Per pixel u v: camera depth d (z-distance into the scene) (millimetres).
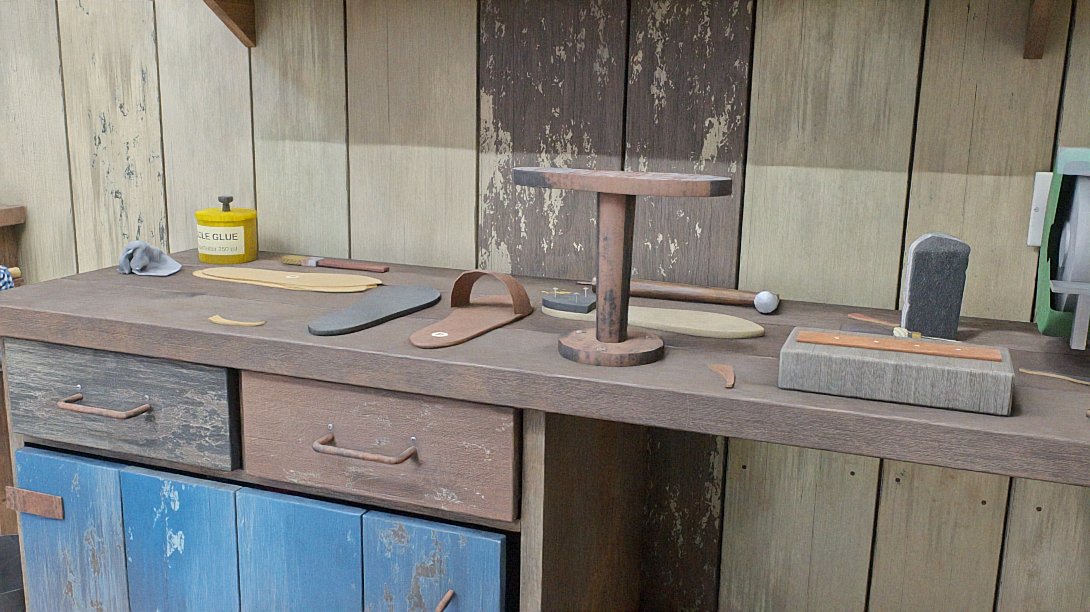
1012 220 1261
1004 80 1233
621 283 1060
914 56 1264
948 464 896
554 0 1406
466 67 1469
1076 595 1324
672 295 1343
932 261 1139
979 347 985
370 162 1553
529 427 1065
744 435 955
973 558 1360
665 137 1390
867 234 1325
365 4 1504
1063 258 1046
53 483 1294
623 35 1382
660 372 1024
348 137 1566
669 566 1516
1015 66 1226
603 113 1414
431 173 1522
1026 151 1241
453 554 1107
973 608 1373
